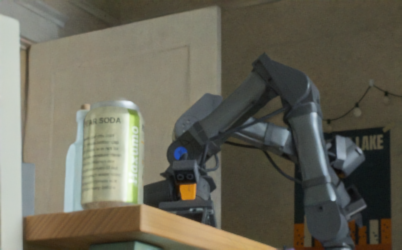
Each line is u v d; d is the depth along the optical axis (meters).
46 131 4.329
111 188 1.129
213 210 1.953
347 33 4.554
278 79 1.998
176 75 4.079
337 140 2.334
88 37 4.334
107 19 5.033
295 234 4.441
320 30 4.619
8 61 1.155
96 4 4.987
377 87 4.412
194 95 4.001
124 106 1.162
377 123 4.388
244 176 4.625
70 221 1.118
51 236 1.125
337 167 2.322
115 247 1.136
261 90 2.025
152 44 4.159
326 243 1.906
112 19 5.057
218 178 3.880
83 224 1.109
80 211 1.115
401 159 4.301
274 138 2.328
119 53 4.232
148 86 4.134
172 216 1.131
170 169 2.044
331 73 4.544
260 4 4.794
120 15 5.163
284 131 2.333
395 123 4.350
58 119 4.326
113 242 1.142
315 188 1.939
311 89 1.992
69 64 4.352
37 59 4.447
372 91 4.433
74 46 4.361
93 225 1.102
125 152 1.143
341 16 4.587
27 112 4.406
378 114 4.396
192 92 4.009
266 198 4.548
